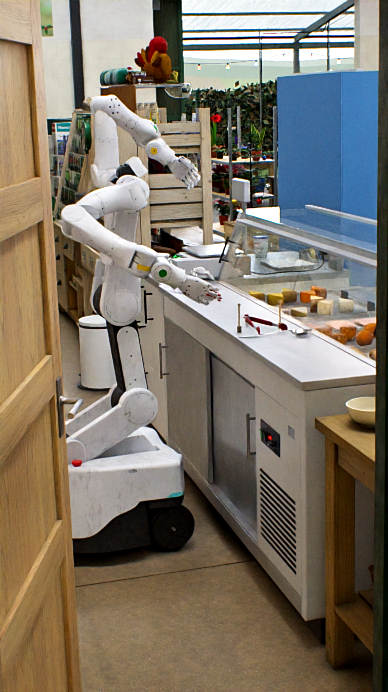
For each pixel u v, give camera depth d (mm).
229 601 3777
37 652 2461
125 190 3806
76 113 8686
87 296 7663
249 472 3963
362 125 5324
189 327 4518
